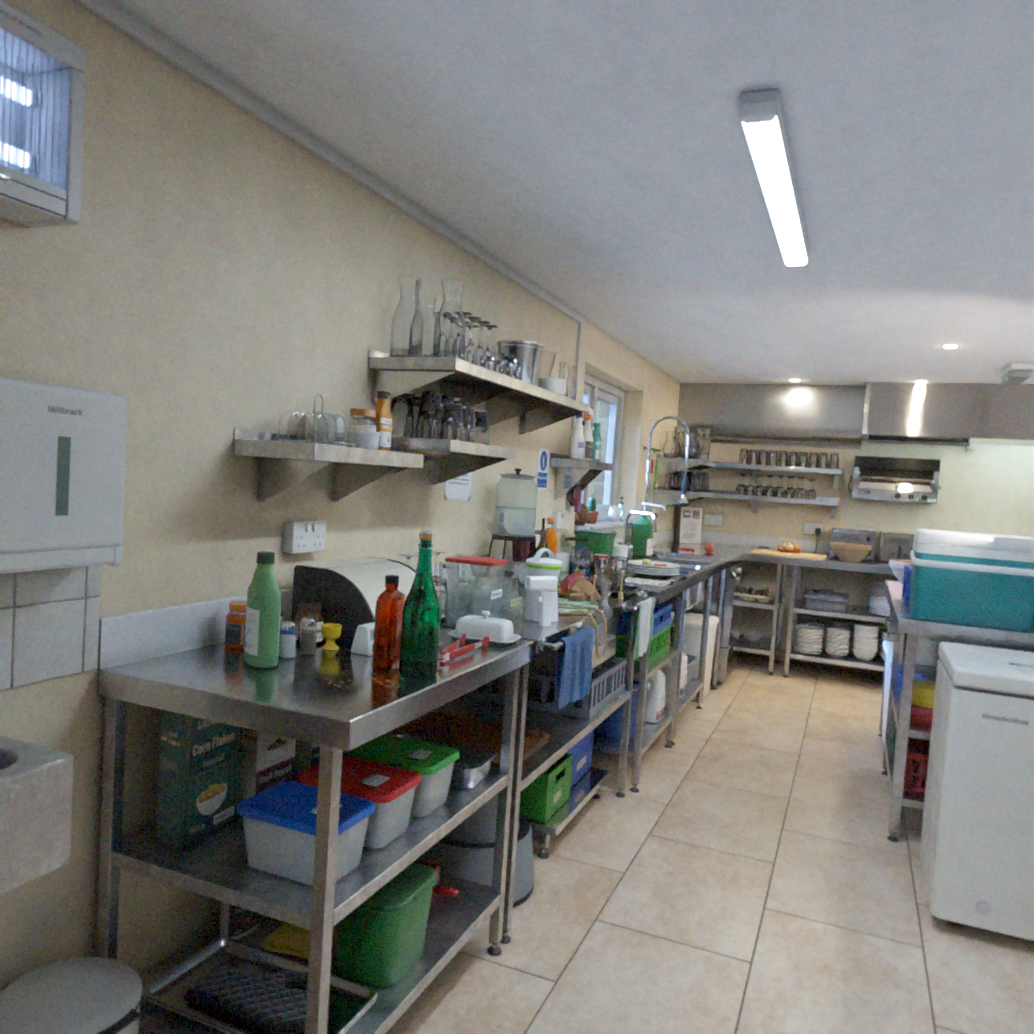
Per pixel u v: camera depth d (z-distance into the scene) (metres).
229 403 1.991
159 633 1.837
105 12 1.575
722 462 6.877
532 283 3.637
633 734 3.849
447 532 3.112
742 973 2.324
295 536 2.214
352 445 2.111
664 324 4.380
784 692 5.677
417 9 1.549
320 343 2.300
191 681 1.653
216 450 1.964
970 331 4.050
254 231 2.022
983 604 3.150
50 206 1.381
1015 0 1.401
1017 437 5.629
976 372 5.258
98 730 1.717
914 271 3.071
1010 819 2.529
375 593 2.148
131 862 1.684
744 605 6.246
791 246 2.670
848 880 2.934
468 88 1.852
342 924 1.889
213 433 1.950
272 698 1.572
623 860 2.974
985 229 2.558
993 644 3.193
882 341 4.449
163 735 1.734
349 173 2.333
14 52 1.360
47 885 1.635
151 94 1.708
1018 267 2.934
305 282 2.218
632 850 3.060
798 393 6.390
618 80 1.769
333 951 1.992
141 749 1.828
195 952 1.901
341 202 2.336
